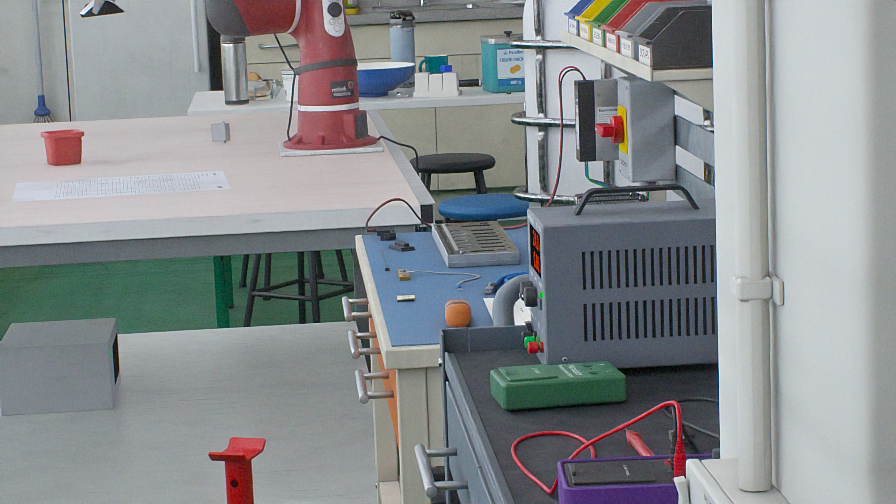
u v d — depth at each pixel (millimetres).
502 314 2410
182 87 8592
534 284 2268
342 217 3759
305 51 4638
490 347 2373
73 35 8523
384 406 3394
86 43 8532
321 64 4611
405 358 2515
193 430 4577
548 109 5750
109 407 4801
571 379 2077
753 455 1232
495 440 1970
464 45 8757
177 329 6886
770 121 1214
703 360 2213
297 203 3852
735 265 1221
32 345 4777
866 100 1039
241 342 5490
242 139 4967
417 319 2676
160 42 8555
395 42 6951
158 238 3745
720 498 1224
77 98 8564
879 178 1041
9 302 7494
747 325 1220
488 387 2185
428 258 3132
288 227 3753
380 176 4188
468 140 8822
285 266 8017
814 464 1152
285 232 3764
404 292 2866
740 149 1204
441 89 6628
